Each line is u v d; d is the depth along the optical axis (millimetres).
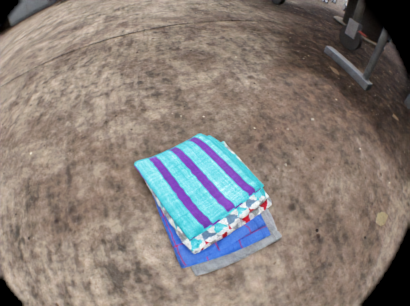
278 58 516
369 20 731
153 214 276
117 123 374
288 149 335
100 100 416
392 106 433
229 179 274
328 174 304
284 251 239
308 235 248
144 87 433
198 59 498
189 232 226
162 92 421
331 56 557
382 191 273
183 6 823
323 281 203
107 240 252
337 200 275
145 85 438
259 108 392
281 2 927
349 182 292
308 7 1086
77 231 256
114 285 215
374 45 803
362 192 278
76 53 577
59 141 353
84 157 331
